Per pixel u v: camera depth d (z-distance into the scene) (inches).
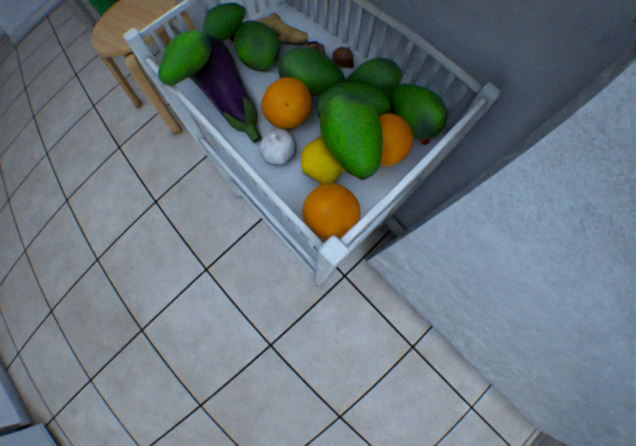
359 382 36.20
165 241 41.07
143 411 34.93
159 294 39.21
